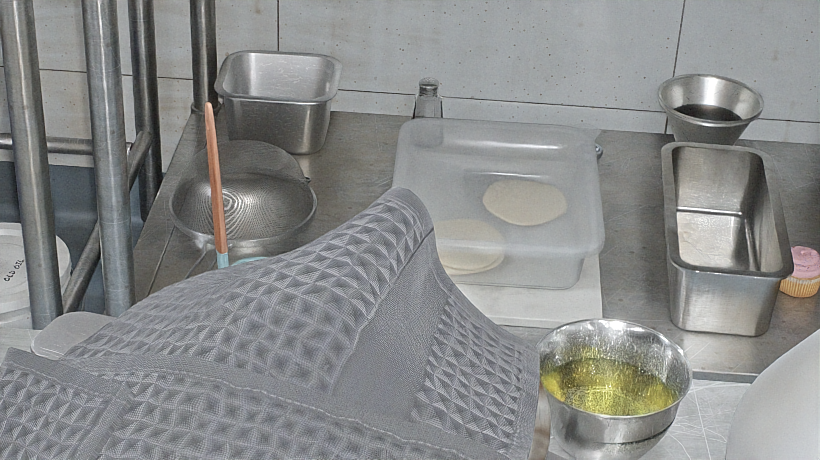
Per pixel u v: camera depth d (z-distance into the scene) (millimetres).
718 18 2231
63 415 539
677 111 2125
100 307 2288
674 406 637
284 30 2291
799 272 1919
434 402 542
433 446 517
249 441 515
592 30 2256
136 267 1936
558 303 1883
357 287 543
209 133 1716
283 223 1999
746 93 2203
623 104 2316
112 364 551
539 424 570
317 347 527
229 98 2148
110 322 590
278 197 1991
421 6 2255
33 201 1742
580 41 2266
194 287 590
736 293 1823
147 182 2371
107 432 524
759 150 2060
